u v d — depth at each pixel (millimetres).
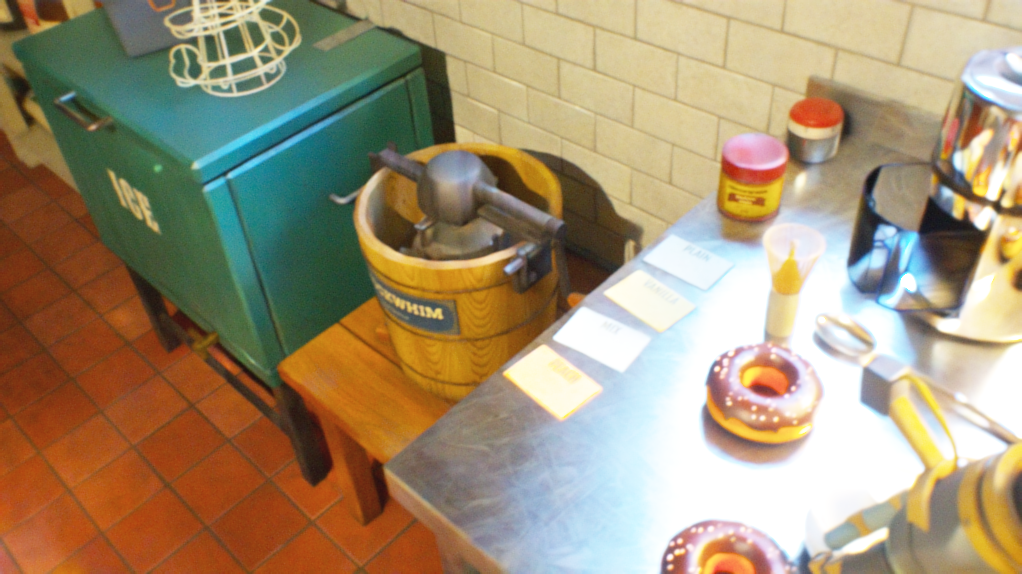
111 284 2470
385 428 1401
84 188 1896
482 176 1286
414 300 1281
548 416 832
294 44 1462
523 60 1527
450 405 1427
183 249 1595
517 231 1242
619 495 760
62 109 1524
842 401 813
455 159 1296
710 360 866
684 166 1384
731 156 992
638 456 788
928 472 439
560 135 1558
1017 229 768
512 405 846
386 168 1412
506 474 787
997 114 730
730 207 1020
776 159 980
